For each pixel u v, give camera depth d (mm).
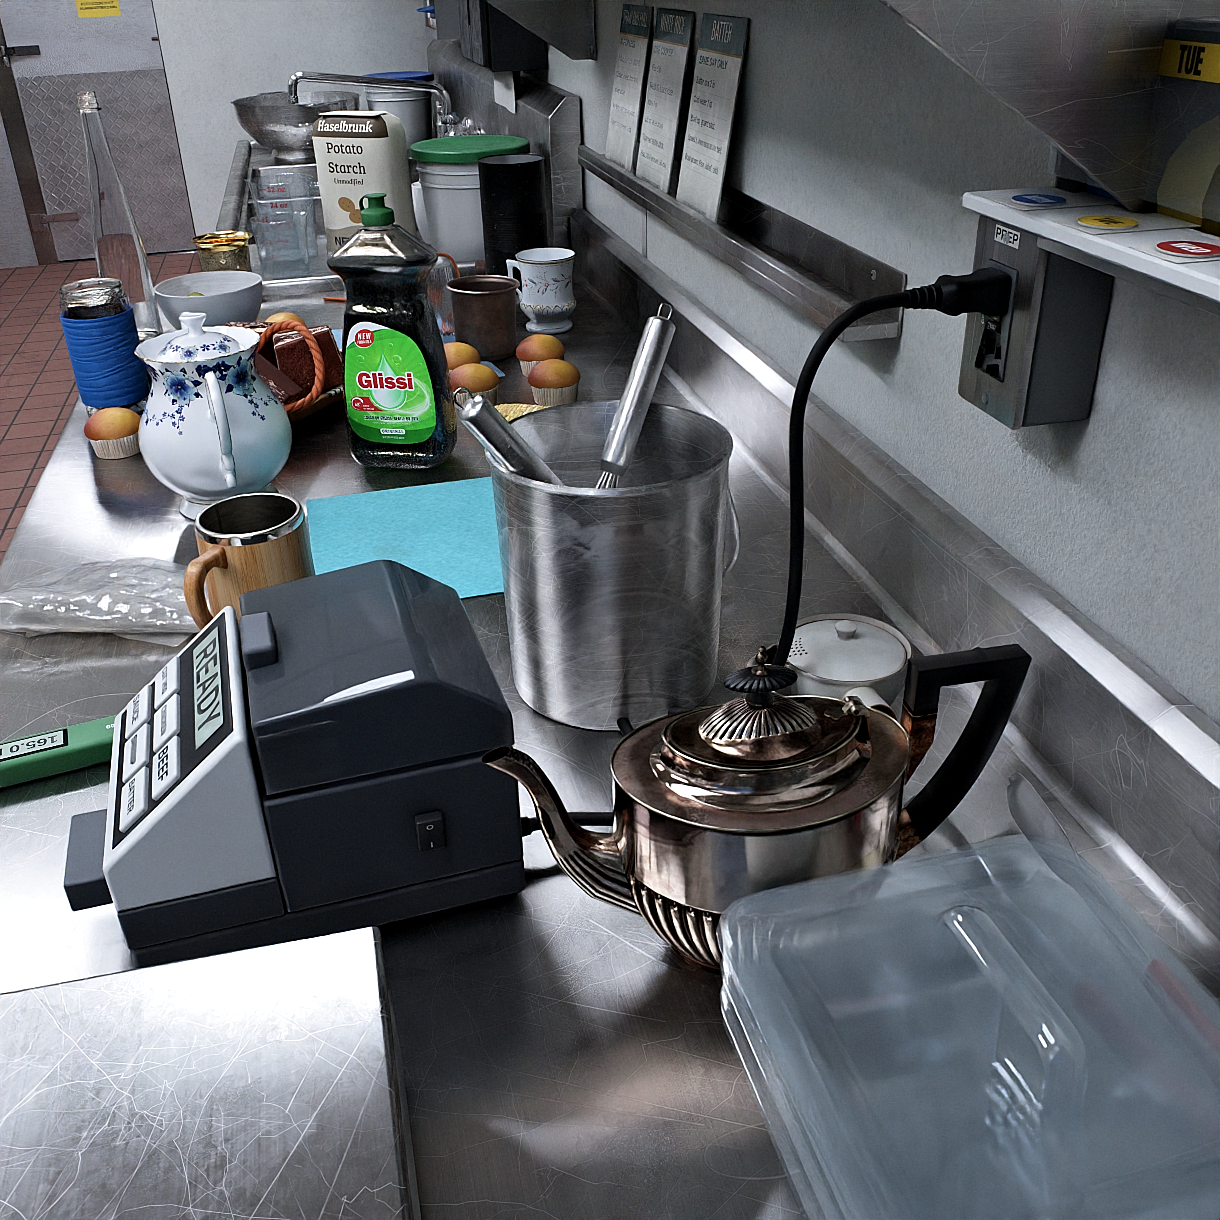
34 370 4509
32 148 5858
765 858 542
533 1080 553
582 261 1869
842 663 768
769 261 1042
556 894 663
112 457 1261
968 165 791
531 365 1453
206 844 574
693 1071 555
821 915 572
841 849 552
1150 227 492
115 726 667
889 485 922
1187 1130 512
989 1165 507
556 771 762
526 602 773
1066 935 624
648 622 756
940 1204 492
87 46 5704
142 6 5680
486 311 1489
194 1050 462
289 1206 403
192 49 3259
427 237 2161
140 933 587
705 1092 545
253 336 1102
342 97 3310
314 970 498
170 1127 431
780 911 560
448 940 633
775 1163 511
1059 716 724
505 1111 538
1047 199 542
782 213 1111
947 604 846
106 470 1235
